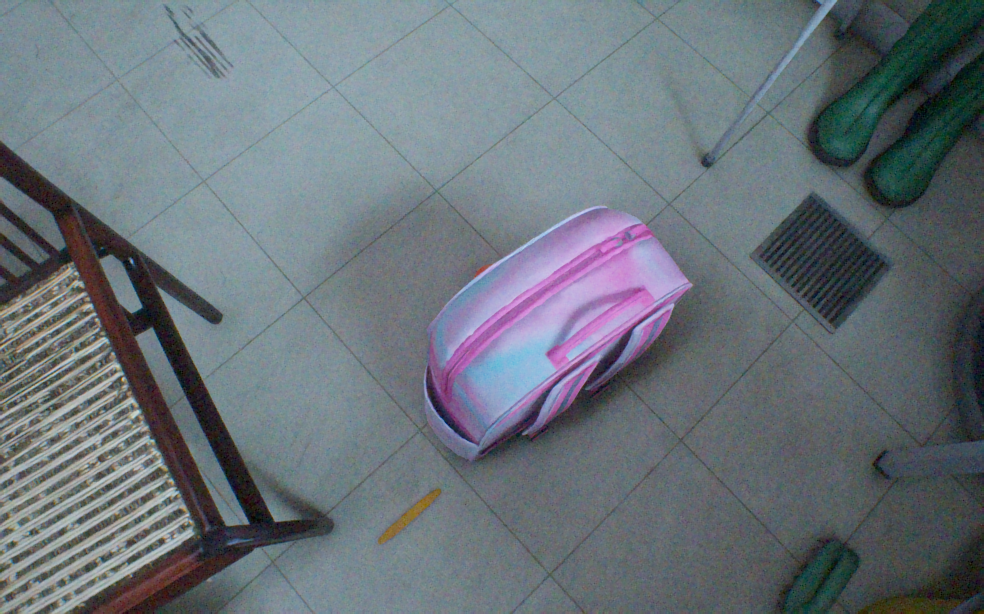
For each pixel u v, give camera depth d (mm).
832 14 1345
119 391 618
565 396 694
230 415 1047
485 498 1024
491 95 1247
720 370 1100
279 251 1135
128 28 1268
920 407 1093
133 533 580
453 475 1032
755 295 1143
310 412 1054
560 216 1175
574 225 709
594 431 1061
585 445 1054
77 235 654
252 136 1202
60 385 624
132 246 801
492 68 1266
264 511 722
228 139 1198
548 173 1200
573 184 1195
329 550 991
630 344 717
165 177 1171
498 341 662
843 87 1288
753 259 1162
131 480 594
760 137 1243
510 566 994
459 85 1251
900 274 1167
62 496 593
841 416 1083
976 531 1032
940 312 1148
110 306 633
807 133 1250
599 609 980
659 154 1222
